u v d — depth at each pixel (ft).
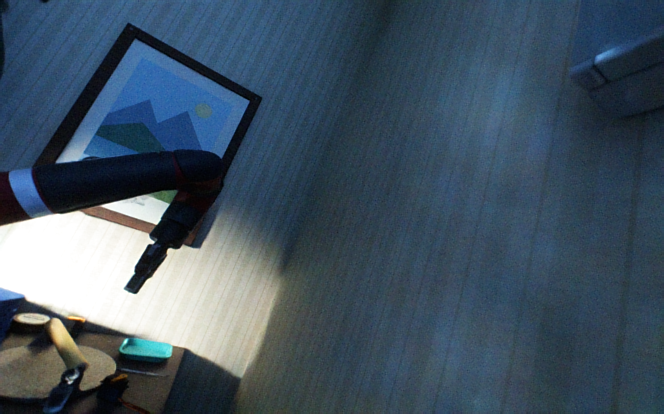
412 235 1.369
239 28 3.338
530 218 0.865
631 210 0.652
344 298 1.727
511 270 0.851
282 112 3.502
